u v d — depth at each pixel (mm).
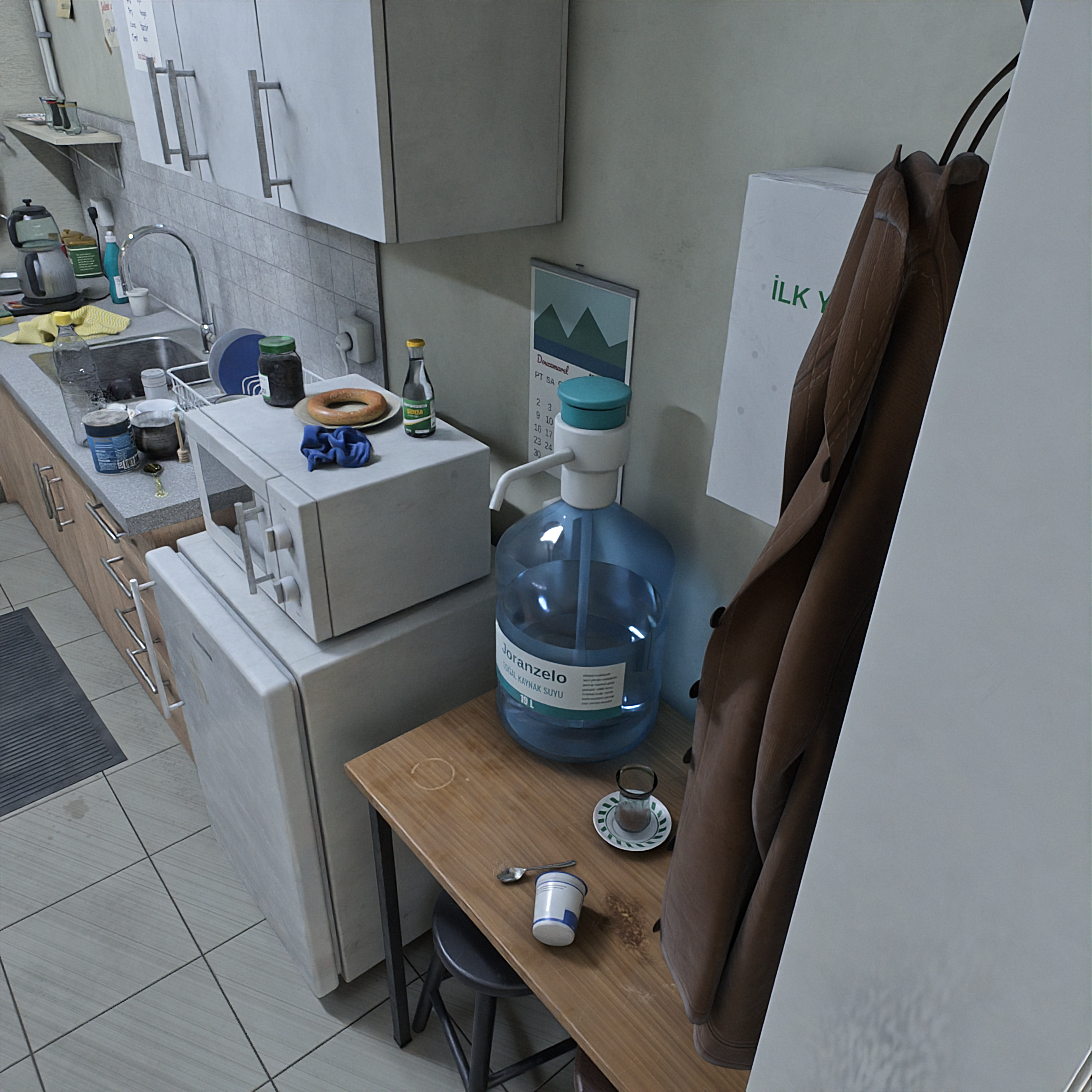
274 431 1523
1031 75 315
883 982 518
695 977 780
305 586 1377
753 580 612
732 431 1045
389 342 1870
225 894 2007
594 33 1183
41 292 2715
